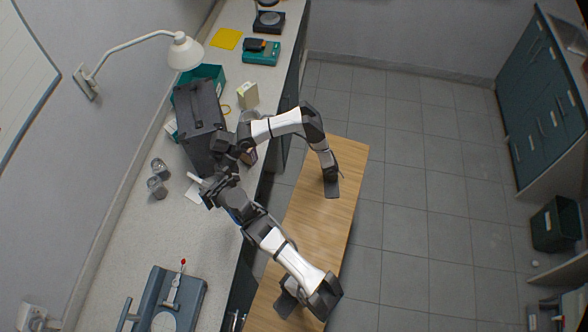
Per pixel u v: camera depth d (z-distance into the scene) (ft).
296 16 5.852
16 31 2.017
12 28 1.966
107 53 2.810
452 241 6.305
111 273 3.438
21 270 2.400
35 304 2.559
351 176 4.329
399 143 7.641
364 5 7.576
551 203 5.665
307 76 8.974
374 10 7.624
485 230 6.383
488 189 6.886
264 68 5.117
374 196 6.921
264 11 5.702
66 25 2.585
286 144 6.742
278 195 7.016
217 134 3.178
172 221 3.762
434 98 8.388
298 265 2.342
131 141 3.951
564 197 5.562
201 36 5.400
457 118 8.000
